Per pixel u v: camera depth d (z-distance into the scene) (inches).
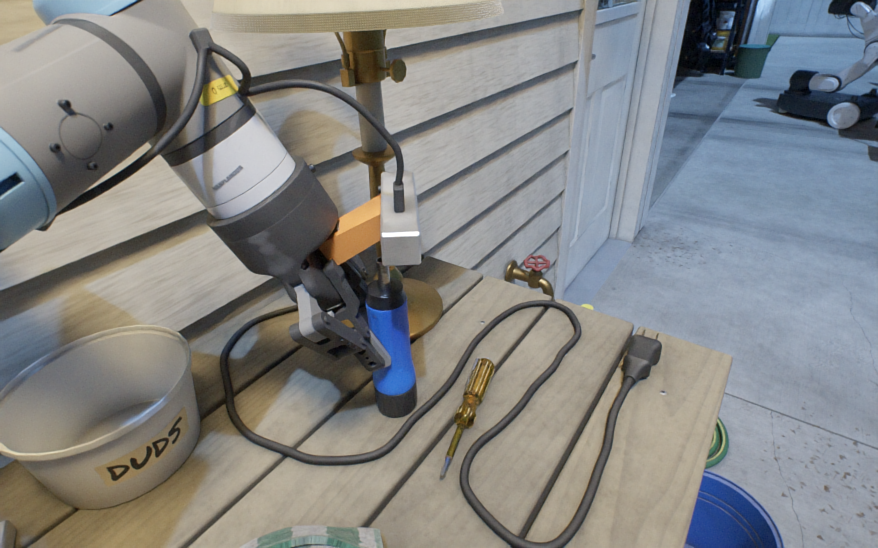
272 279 24.01
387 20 12.24
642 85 81.71
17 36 13.80
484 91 35.00
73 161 7.92
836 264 85.89
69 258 16.15
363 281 15.97
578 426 16.49
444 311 22.46
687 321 73.79
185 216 19.05
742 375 63.77
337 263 13.66
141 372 17.52
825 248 90.74
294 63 21.30
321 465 15.42
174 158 10.87
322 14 12.09
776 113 171.21
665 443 15.66
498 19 33.99
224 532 13.66
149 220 17.99
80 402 16.64
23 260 15.17
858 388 61.12
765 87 206.57
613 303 78.42
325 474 15.14
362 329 14.26
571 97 49.23
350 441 16.18
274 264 12.27
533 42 39.69
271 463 15.62
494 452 15.60
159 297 19.23
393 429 16.54
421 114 29.70
